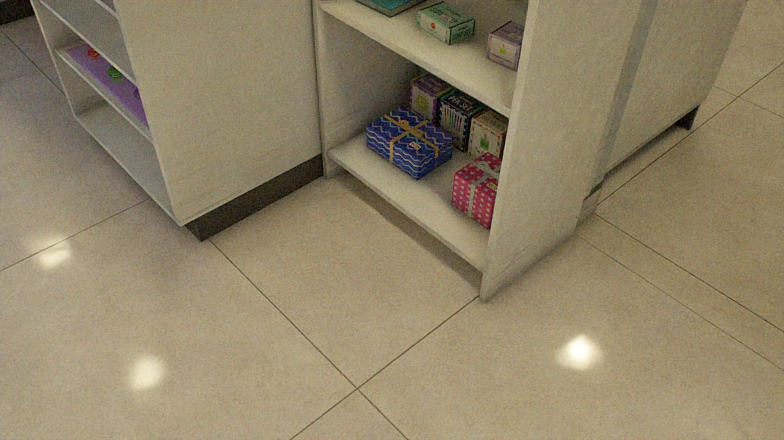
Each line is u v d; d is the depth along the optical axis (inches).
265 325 59.00
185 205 62.04
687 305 61.38
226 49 55.98
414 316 59.97
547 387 55.04
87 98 74.03
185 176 60.21
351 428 52.16
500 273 59.92
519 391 54.73
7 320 58.91
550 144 52.82
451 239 61.34
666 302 61.59
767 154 77.35
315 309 60.34
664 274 64.01
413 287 62.35
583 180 61.69
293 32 59.90
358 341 57.96
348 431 51.98
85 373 55.25
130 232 66.78
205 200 63.41
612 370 56.30
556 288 62.56
